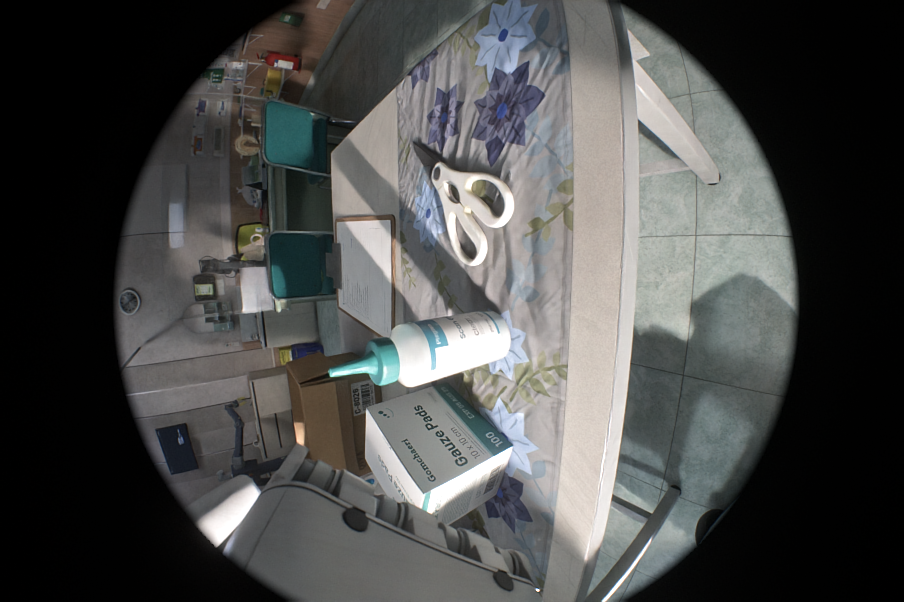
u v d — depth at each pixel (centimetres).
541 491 28.8
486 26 27.9
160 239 320.3
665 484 84.3
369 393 57.8
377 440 31.4
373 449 32.8
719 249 70.0
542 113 24.6
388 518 7.0
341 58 271.7
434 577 5.3
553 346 26.4
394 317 50.9
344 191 65.4
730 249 67.9
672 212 78.3
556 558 27.8
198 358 359.4
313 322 413.5
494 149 29.4
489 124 29.6
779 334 59.7
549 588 28.7
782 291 58.5
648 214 83.6
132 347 306.2
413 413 33.4
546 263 26.1
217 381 377.8
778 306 59.7
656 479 86.7
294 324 397.8
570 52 21.7
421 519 7.4
